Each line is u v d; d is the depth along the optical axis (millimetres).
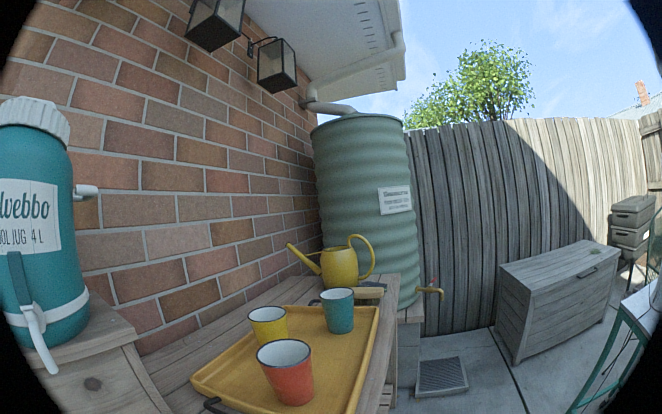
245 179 866
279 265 1004
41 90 120
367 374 313
